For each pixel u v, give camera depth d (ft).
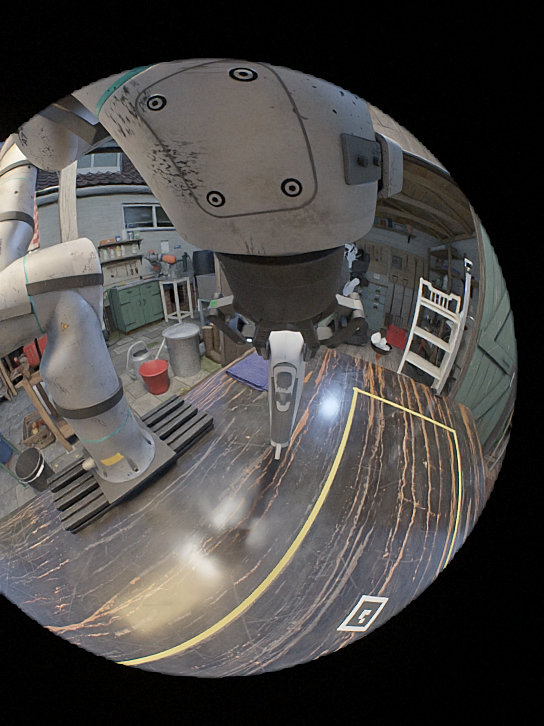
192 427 1.520
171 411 1.721
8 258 0.359
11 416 4.772
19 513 0.682
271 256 0.229
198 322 11.221
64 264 0.528
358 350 7.148
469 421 0.686
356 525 0.698
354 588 0.299
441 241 2.979
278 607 0.379
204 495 1.115
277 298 0.283
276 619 0.299
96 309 0.764
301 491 1.042
